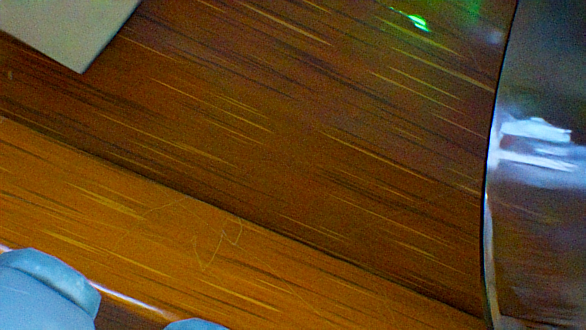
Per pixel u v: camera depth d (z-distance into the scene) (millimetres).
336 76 223
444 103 224
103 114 235
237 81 226
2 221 222
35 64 228
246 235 244
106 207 234
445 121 227
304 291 242
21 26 218
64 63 222
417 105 225
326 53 220
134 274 228
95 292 103
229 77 225
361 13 213
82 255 225
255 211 247
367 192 240
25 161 232
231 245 241
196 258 236
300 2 213
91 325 101
